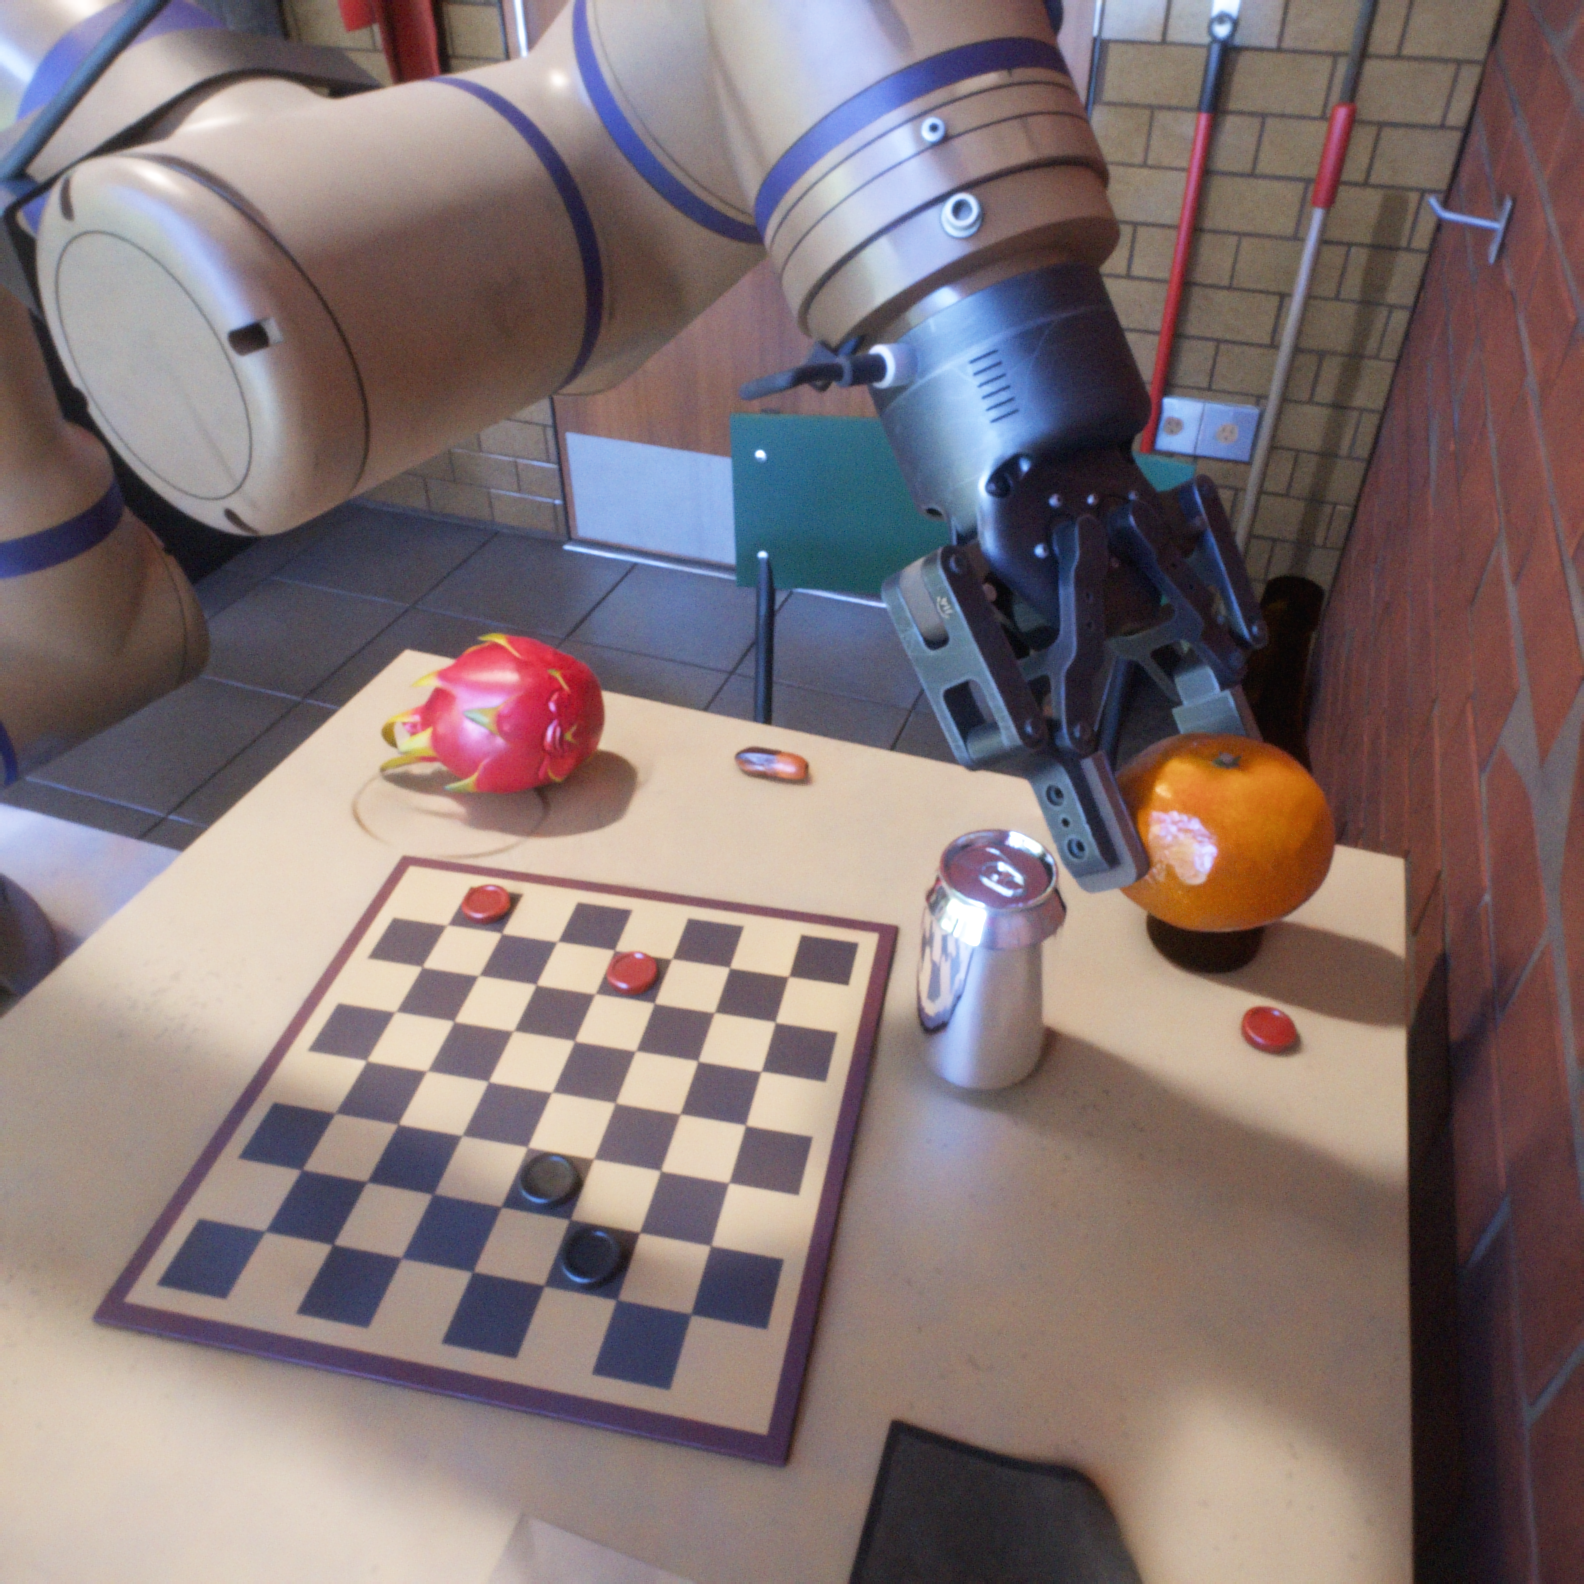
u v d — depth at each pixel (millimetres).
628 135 394
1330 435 1996
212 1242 569
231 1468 498
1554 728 678
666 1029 664
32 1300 552
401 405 351
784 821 800
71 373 358
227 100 349
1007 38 341
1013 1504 485
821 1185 591
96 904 1010
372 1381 524
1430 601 1148
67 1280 559
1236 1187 596
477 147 367
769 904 742
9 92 352
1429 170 1745
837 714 2163
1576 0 1119
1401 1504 488
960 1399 519
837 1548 476
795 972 695
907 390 364
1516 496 893
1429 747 1003
